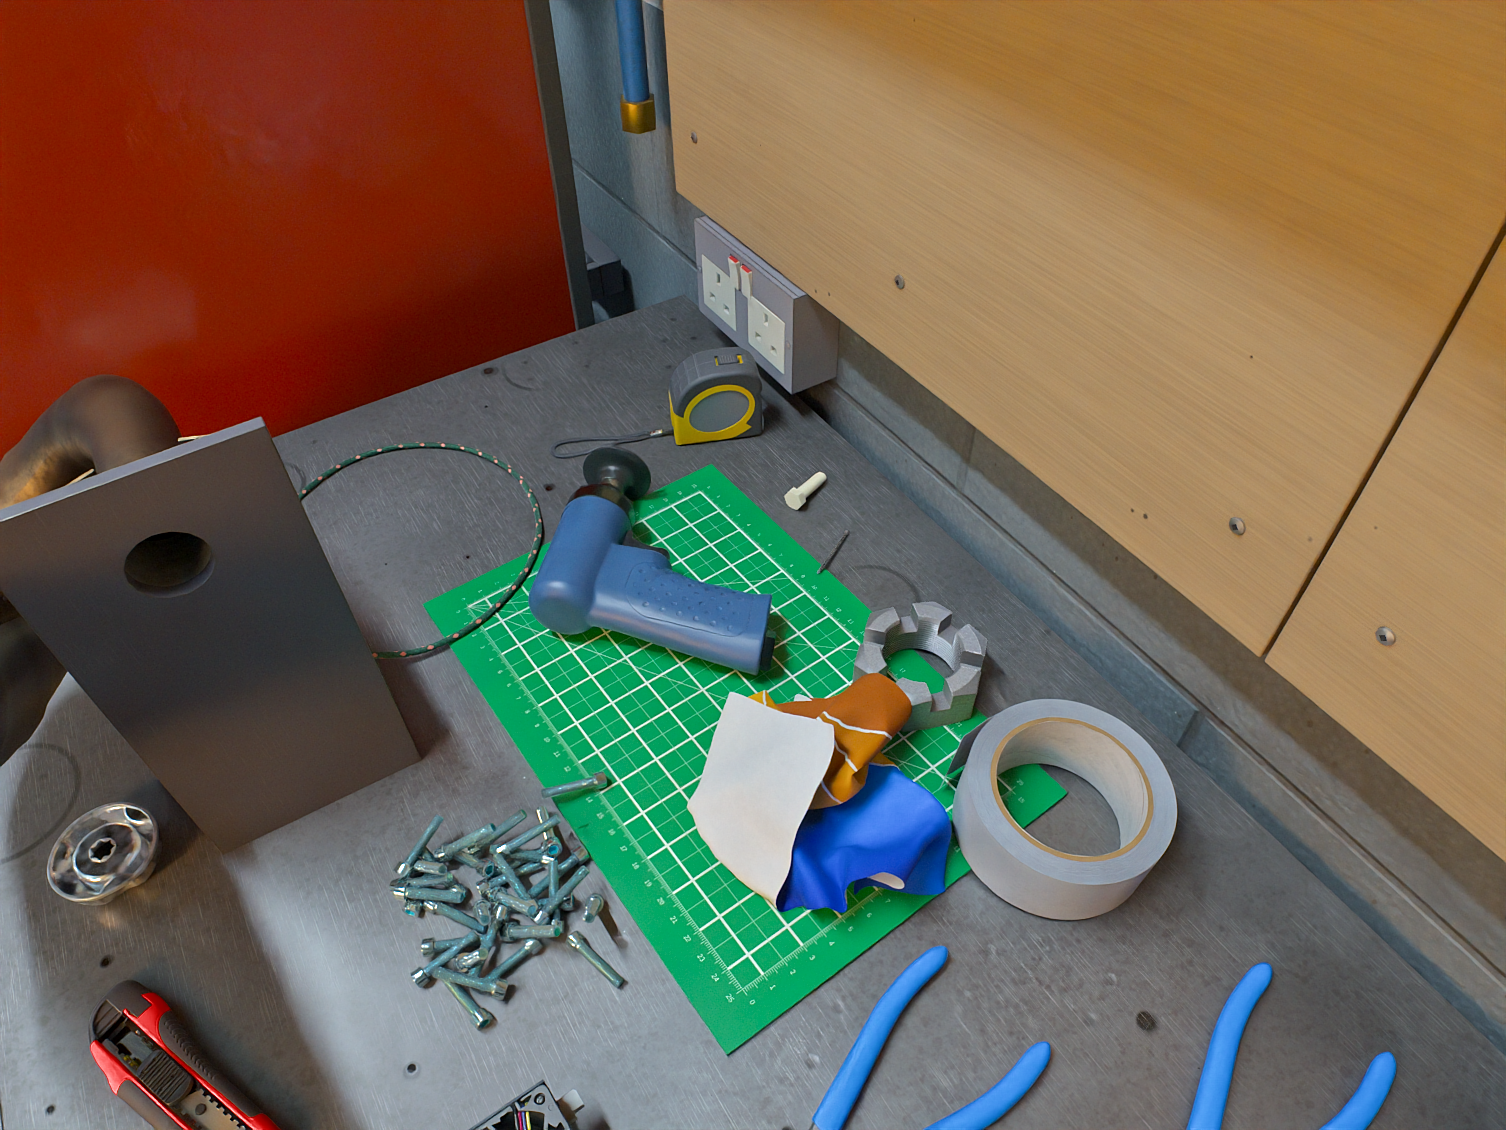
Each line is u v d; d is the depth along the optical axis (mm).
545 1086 415
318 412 892
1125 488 513
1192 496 475
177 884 535
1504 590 358
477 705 616
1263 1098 450
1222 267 410
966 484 697
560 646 643
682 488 746
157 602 426
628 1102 457
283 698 500
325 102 733
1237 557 466
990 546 702
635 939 512
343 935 515
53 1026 482
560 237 914
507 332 947
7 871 541
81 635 416
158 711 463
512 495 749
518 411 820
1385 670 418
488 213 861
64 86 637
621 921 519
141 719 460
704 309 852
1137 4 392
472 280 893
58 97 639
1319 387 393
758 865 518
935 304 589
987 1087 458
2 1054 472
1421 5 304
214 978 499
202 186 724
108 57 641
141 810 548
